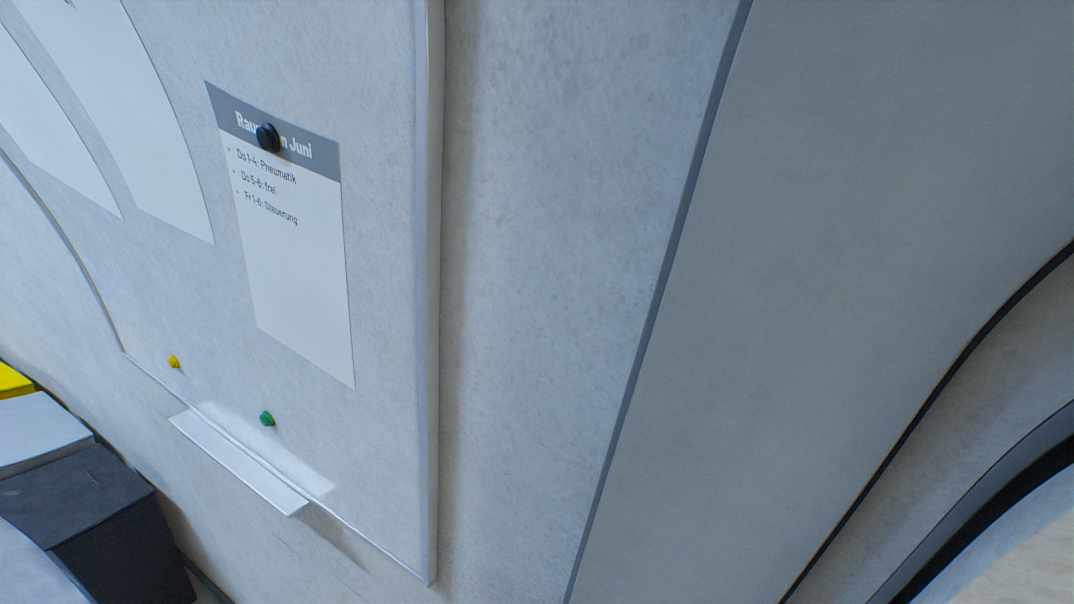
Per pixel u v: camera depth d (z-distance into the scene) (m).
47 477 1.640
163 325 1.027
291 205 0.617
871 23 0.225
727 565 0.411
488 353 0.577
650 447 0.397
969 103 0.221
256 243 0.698
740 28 0.255
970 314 0.247
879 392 0.287
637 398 0.382
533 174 0.442
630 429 0.399
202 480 1.439
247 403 0.971
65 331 1.515
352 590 1.188
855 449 0.311
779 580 0.390
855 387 0.294
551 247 0.468
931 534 0.322
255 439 1.034
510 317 0.534
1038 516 0.249
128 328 1.155
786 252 0.280
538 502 0.656
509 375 0.575
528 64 0.396
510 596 0.808
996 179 0.225
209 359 0.975
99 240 0.998
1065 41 0.211
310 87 0.510
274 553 1.384
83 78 0.732
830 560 0.373
